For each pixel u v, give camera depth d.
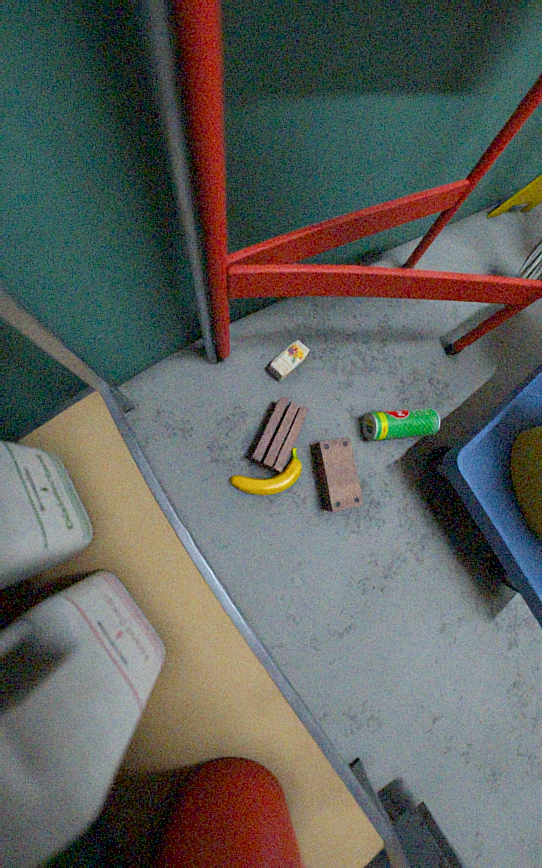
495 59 0.332
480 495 0.433
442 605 0.543
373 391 0.644
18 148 0.184
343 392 0.637
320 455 0.560
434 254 0.775
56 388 0.474
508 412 0.501
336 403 0.630
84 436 0.436
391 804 0.427
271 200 0.387
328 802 0.335
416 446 0.621
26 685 0.211
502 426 0.492
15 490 0.279
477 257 0.792
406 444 0.620
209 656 0.376
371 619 0.529
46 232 0.253
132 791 0.322
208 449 0.587
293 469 0.555
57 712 0.177
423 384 0.660
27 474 0.313
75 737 0.175
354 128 0.337
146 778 0.328
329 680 0.497
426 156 0.463
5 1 0.123
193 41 0.137
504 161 0.627
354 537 0.566
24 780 0.144
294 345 0.608
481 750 0.475
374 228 0.462
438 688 0.502
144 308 0.447
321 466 0.565
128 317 0.442
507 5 0.267
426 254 0.771
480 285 0.413
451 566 0.564
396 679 0.503
